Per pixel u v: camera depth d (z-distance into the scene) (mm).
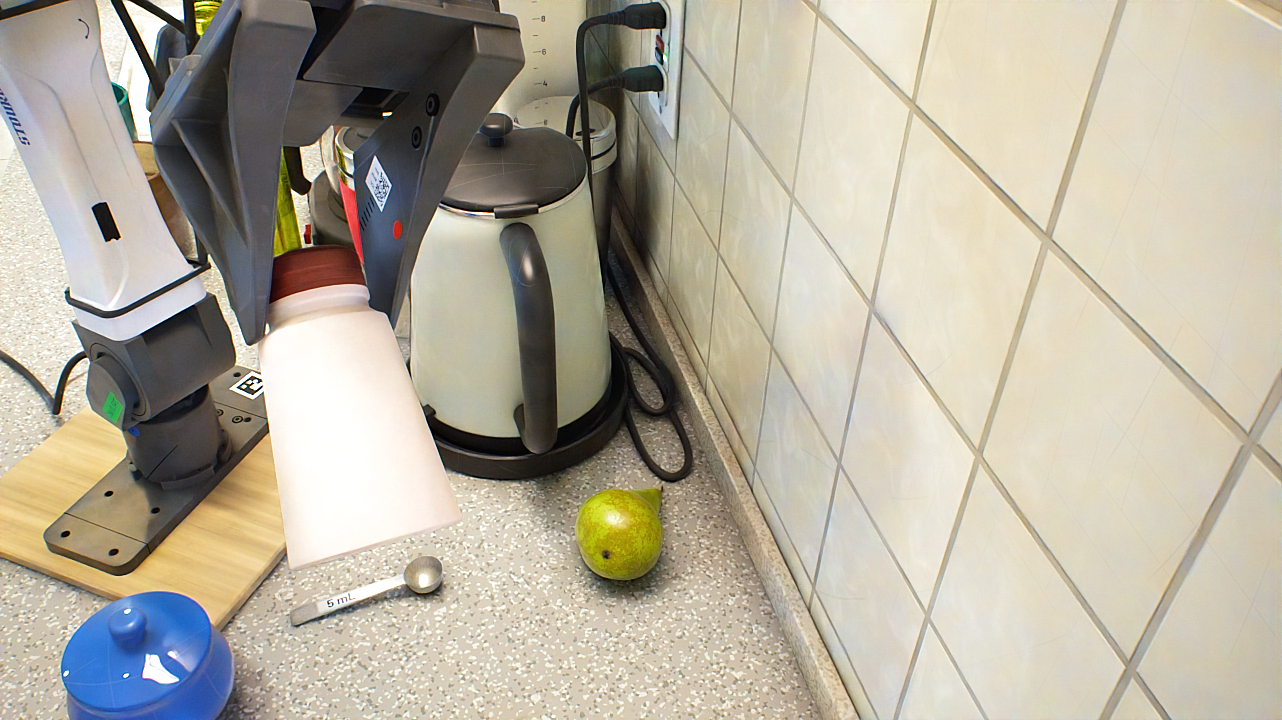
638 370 913
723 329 780
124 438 749
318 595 720
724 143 720
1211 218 312
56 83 590
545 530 771
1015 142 401
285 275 381
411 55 374
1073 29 360
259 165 351
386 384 379
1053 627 421
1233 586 325
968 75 425
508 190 703
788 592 699
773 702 670
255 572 719
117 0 596
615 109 1008
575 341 777
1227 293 311
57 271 991
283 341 375
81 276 659
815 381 624
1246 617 321
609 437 840
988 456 450
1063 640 416
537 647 694
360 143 844
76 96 600
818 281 599
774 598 718
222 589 708
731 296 752
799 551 691
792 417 669
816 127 572
